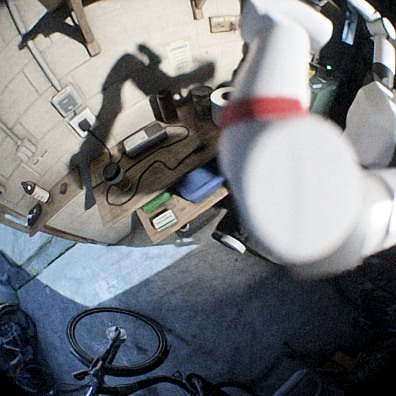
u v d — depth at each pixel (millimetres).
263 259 1046
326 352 486
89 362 338
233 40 509
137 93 521
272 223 66
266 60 89
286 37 81
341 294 721
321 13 398
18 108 256
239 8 364
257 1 75
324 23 72
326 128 57
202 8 333
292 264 72
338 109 1701
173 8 302
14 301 939
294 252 63
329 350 484
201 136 571
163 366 743
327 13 361
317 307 774
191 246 1230
